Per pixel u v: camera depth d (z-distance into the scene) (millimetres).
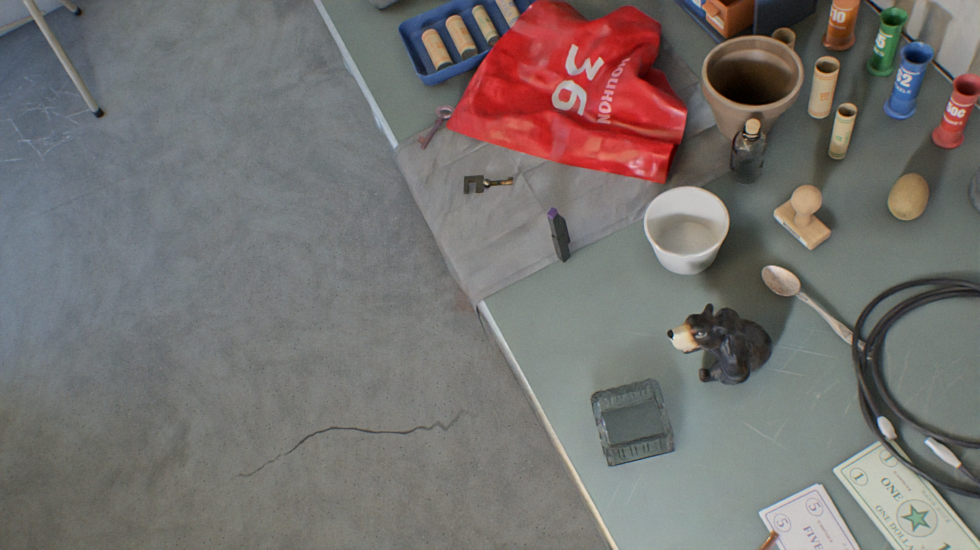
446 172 1170
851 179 1048
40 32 2681
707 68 1044
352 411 1874
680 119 1104
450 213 1137
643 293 1031
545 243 1088
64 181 2363
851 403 924
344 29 1338
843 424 915
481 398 1830
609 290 1042
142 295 2131
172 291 2119
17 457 1984
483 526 1704
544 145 1149
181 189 2267
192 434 1924
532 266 1076
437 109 1220
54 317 2152
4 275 2248
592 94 1159
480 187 1136
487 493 1733
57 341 2116
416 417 1839
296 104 2329
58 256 2242
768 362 962
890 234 1005
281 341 1992
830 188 1048
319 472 1824
